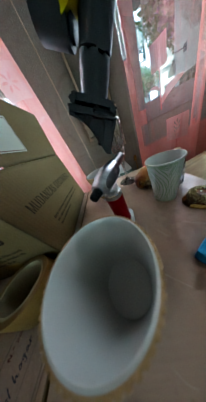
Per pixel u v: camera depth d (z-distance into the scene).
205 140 0.530
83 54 0.137
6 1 0.297
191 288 0.108
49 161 0.300
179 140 0.443
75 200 0.361
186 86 0.497
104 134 0.209
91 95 0.158
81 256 0.112
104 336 0.069
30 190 0.192
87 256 0.119
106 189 0.138
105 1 0.110
